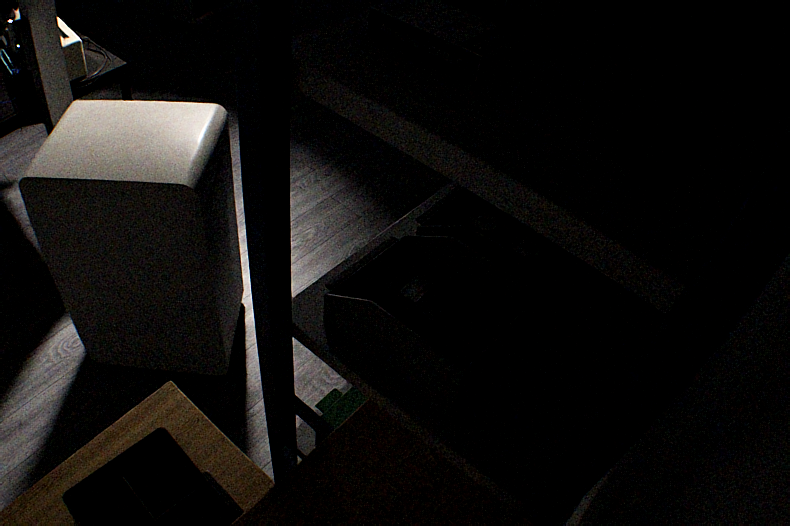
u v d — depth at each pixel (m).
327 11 4.191
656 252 0.363
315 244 2.536
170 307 1.747
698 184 0.425
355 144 3.059
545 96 0.481
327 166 2.907
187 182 1.408
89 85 1.956
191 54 3.560
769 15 0.616
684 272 0.354
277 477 1.061
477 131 0.429
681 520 0.336
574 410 0.696
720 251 0.280
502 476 0.628
